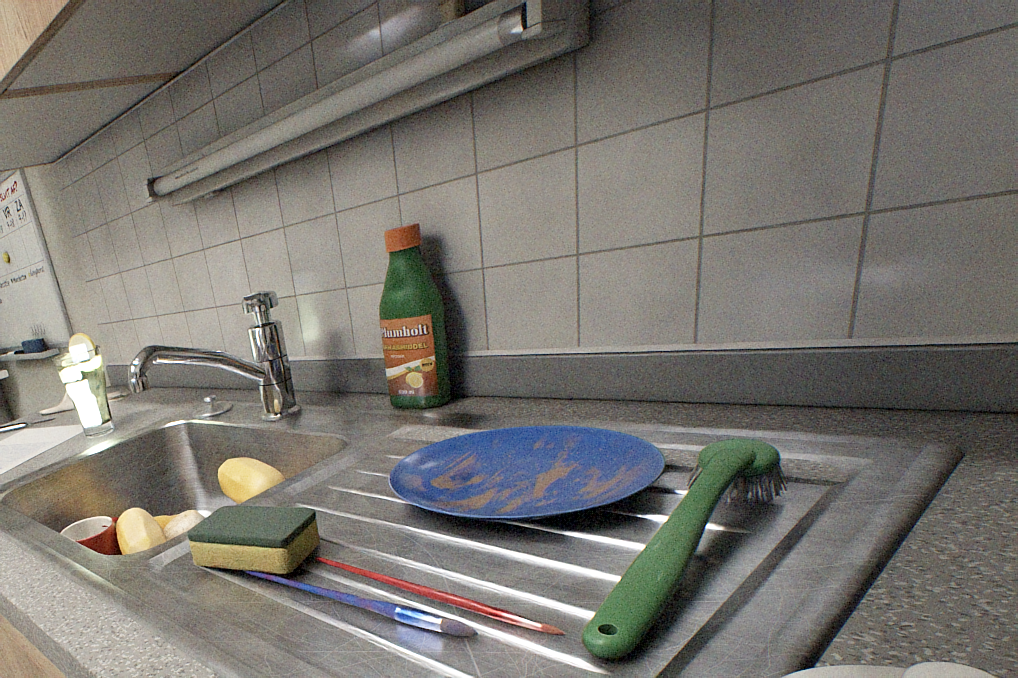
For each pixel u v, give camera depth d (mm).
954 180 433
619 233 600
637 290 607
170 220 1136
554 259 654
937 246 450
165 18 745
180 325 1243
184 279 1173
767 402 556
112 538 869
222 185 942
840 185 475
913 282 466
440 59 595
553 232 645
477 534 488
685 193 549
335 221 853
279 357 870
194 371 1254
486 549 464
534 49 562
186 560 573
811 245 500
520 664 350
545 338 693
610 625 338
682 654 324
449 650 374
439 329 745
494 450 598
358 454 699
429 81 645
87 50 779
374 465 669
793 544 375
